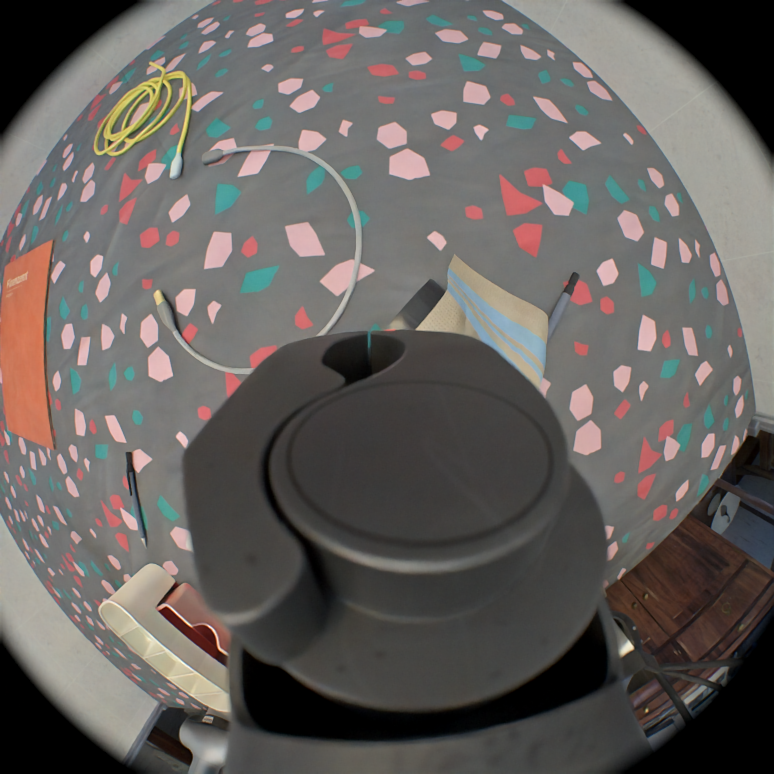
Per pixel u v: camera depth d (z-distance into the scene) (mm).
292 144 223
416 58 201
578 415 249
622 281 229
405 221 232
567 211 222
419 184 226
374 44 198
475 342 83
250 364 253
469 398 53
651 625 616
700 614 481
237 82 209
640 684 116
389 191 228
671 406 243
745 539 698
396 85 209
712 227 197
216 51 198
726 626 351
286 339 249
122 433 270
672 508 260
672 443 248
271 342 250
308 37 197
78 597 341
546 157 215
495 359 69
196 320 250
